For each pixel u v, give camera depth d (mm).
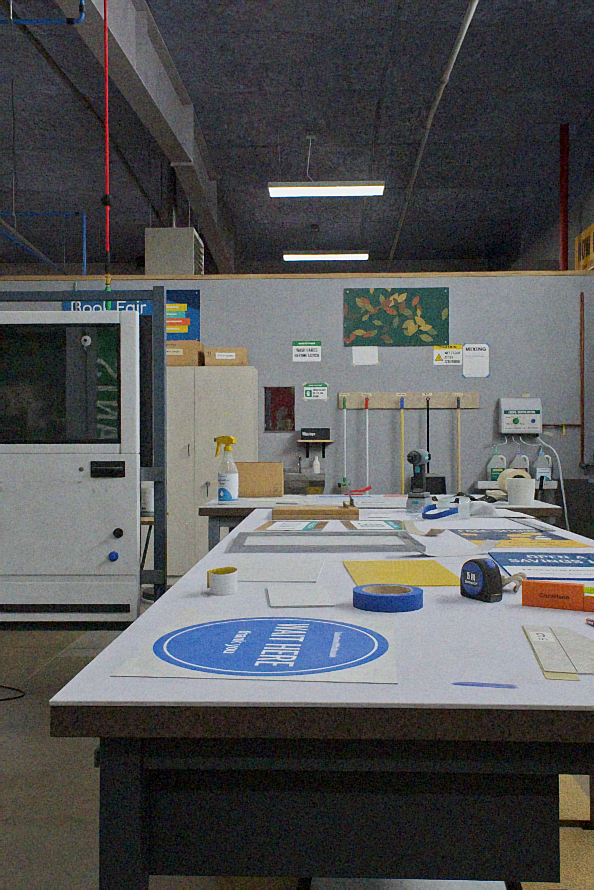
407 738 795
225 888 1693
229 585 1362
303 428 6736
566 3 5829
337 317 6870
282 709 799
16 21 3916
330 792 900
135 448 3425
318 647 1002
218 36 6306
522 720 791
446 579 1498
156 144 8629
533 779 893
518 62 6834
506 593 1374
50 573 3432
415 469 3019
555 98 7655
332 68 6921
